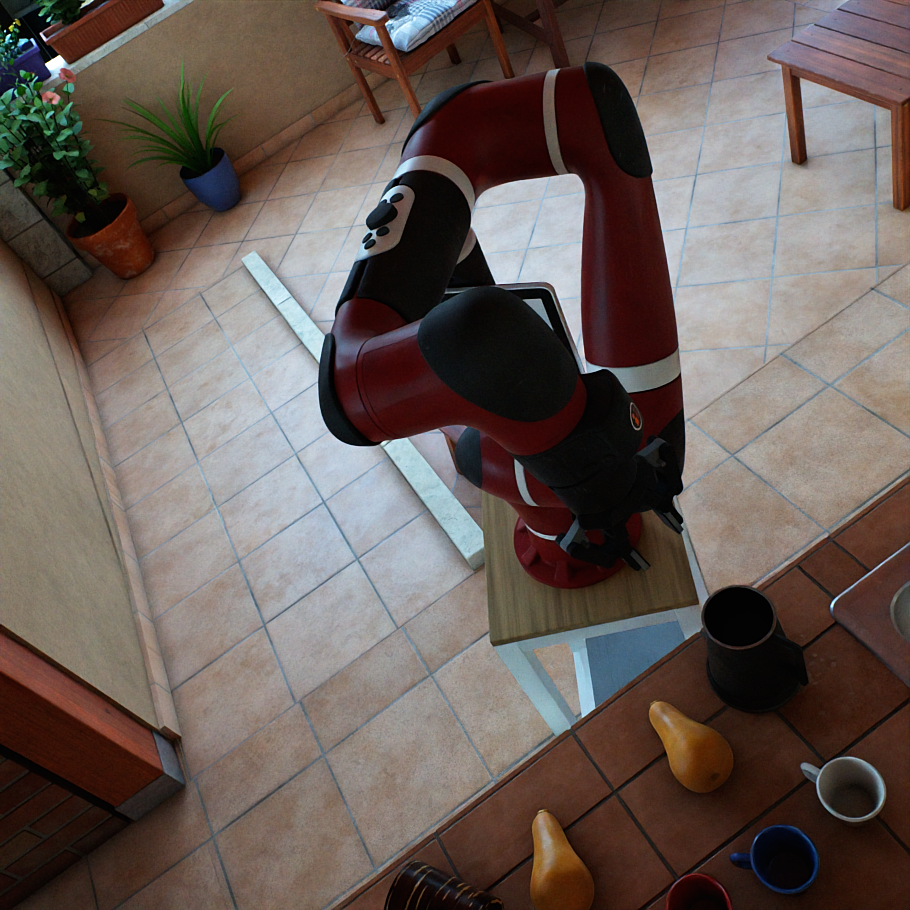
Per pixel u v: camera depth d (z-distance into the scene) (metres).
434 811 2.048
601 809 1.030
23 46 4.382
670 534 1.399
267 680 2.454
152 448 3.559
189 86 4.615
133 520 3.260
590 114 0.907
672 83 4.082
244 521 2.989
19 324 3.775
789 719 1.020
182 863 2.190
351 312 0.766
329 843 2.090
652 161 3.773
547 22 4.277
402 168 0.907
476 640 2.285
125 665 2.449
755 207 3.370
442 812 2.040
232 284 4.321
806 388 2.418
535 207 3.867
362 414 0.697
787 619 1.092
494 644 1.396
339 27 4.454
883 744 0.970
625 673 1.821
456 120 0.938
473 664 2.245
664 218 3.516
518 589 1.433
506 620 1.405
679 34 4.322
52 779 2.114
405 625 2.391
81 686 2.152
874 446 2.237
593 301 0.993
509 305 0.642
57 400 3.547
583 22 4.732
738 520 2.239
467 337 0.630
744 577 2.138
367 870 2.019
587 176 0.931
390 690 2.284
